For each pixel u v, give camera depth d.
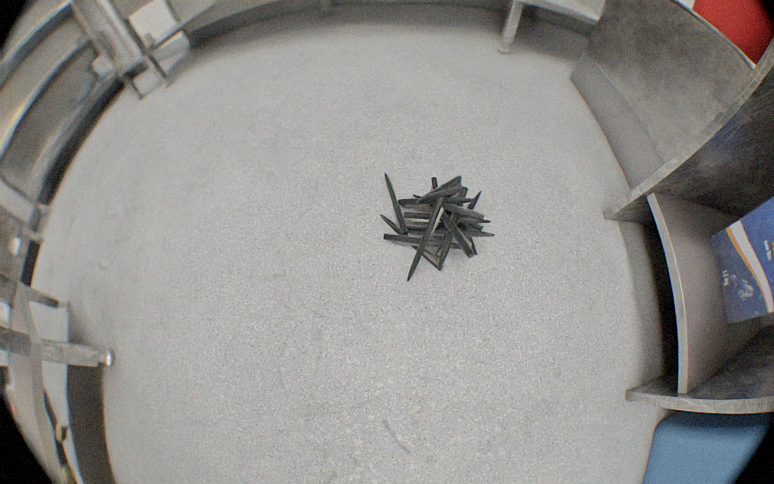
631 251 0.330
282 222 0.386
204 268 0.351
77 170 0.608
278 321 0.312
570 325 0.288
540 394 0.249
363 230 0.374
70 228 0.422
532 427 0.227
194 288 0.334
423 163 0.430
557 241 0.350
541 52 0.676
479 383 0.266
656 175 0.233
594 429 0.205
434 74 0.573
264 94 0.578
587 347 0.269
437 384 0.270
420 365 0.282
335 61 0.634
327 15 0.892
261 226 0.384
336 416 0.253
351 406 0.259
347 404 0.260
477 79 0.562
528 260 0.339
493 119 0.484
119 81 1.066
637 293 0.293
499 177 0.411
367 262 0.350
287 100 0.550
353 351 0.293
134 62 0.565
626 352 0.252
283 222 0.386
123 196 0.453
